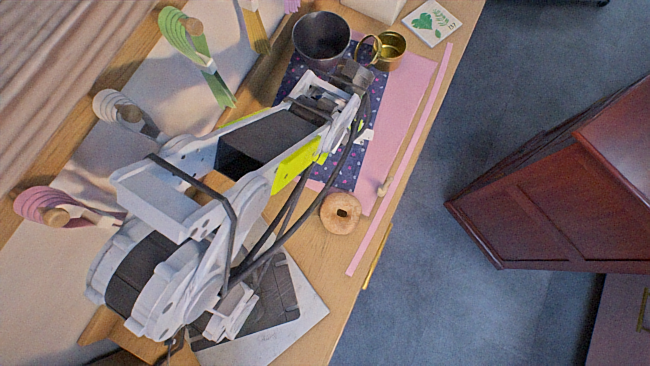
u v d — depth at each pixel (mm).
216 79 455
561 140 938
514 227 1105
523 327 1373
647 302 1121
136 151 460
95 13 115
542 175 852
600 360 1191
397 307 1408
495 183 1047
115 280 203
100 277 206
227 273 244
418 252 1473
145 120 388
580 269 932
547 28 1809
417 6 770
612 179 675
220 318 397
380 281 1441
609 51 1756
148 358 564
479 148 1612
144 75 414
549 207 895
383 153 664
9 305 376
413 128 679
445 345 1360
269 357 551
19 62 105
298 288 582
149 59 410
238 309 395
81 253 447
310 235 619
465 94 1701
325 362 556
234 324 415
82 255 451
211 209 188
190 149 232
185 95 507
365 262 602
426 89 705
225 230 210
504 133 1632
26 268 376
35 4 111
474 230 1382
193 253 217
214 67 434
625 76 1710
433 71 717
